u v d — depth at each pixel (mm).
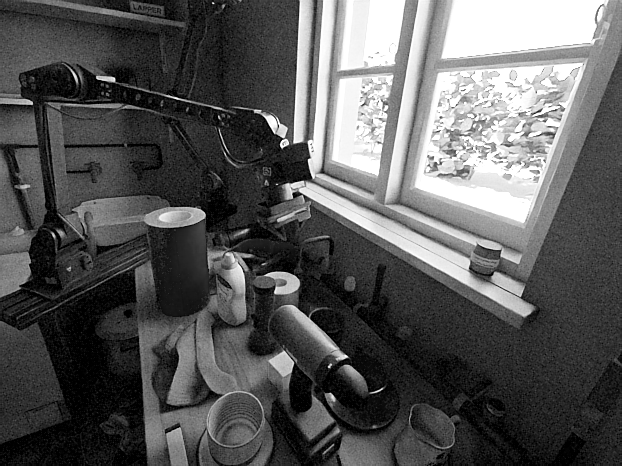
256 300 632
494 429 441
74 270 802
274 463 468
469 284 495
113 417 1328
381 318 770
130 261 947
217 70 1655
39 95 585
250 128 541
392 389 590
